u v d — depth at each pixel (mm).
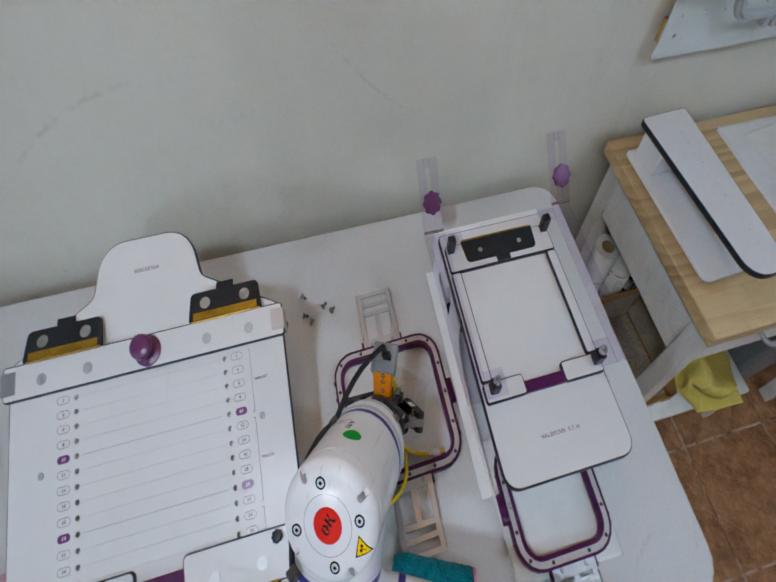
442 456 786
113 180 834
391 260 988
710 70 1026
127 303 695
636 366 1463
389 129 913
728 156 1058
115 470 638
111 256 710
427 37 791
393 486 478
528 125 1003
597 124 1058
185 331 683
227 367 684
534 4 798
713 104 1113
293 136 866
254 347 694
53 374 653
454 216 1046
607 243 1314
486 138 999
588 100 996
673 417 1610
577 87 961
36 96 695
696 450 1558
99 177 822
